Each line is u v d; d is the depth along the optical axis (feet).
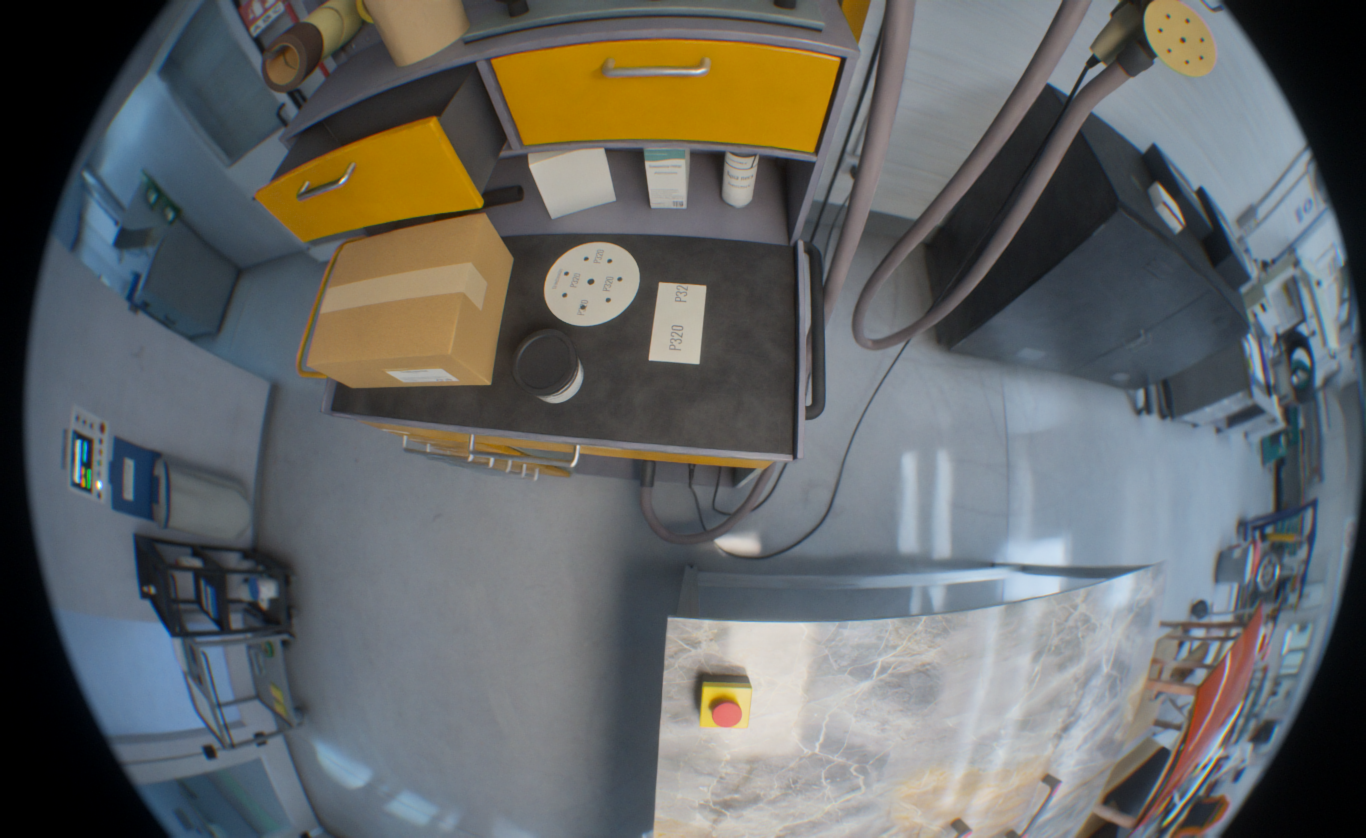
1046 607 1.905
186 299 4.227
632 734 4.331
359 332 1.624
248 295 5.879
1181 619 4.123
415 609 4.627
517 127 1.438
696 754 1.779
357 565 4.725
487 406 1.981
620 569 4.818
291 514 4.845
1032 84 0.989
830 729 1.802
